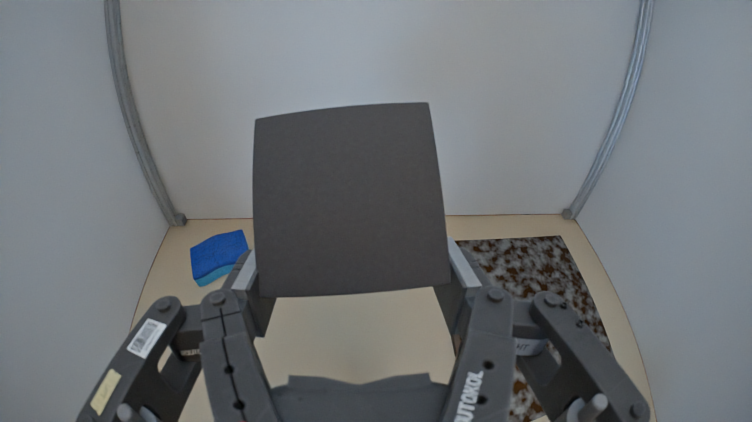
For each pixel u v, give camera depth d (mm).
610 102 332
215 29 240
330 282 86
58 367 98
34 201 105
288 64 294
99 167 230
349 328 338
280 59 287
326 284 86
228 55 270
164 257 384
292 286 86
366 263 87
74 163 175
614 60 273
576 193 487
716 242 140
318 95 329
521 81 323
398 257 87
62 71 110
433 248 88
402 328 342
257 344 308
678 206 227
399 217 89
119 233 283
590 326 327
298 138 91
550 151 410
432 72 316
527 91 333
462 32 277
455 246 105
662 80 212
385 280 87
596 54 273
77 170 183
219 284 364
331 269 87
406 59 303
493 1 243
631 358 269
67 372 110
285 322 336
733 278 98
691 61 130
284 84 312
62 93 123
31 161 95
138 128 300
